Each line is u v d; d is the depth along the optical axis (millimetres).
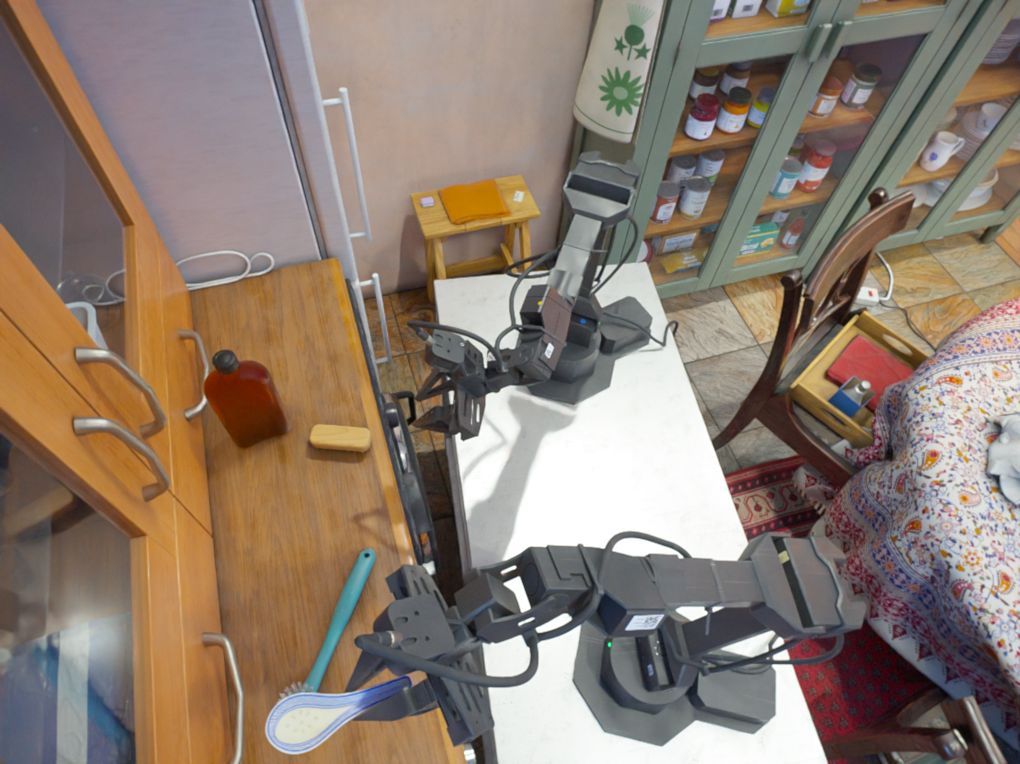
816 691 1768
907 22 1641
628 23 1417
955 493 1254
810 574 681
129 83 935
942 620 1265
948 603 1228
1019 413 1378
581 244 948
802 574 675
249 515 1017
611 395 1307
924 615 1335
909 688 1783
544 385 1301
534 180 2207
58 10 837
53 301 644
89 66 901
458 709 561
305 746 558
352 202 2049
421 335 847
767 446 2170
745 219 2097
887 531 1389
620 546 1142
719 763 971
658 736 979
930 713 1343
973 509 1238
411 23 1652
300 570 976
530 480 1200
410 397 1622
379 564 986
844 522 1581
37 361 582
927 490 1284
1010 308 1523
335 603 953
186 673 752
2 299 548
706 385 2288
